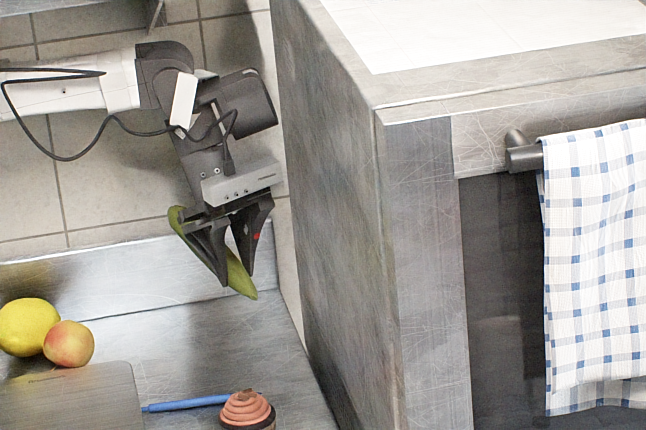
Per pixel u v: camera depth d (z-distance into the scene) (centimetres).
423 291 165.8
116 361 215.3
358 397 196.7
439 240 164.0
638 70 165.1
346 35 180.8
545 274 160.0
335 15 187.1
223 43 221.6
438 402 170.7
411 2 188.8
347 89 171.9
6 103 200.0
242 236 209.6
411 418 170.8
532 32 176.5
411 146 159.8
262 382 212.0
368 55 174.6
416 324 167.0
